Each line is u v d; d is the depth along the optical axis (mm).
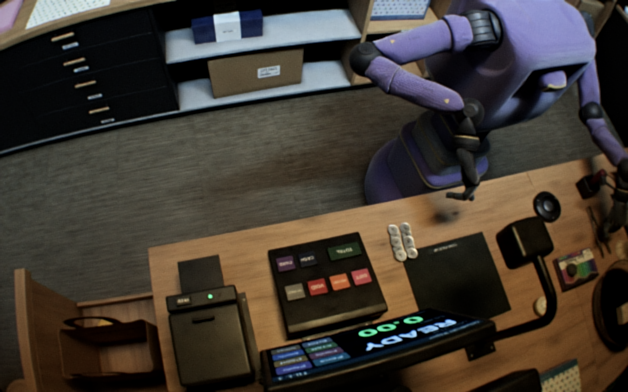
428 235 1023
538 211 1060
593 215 1069
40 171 2040
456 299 943
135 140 2172
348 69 2279
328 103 2371
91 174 2055
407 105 2409
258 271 952
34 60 1513
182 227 1955
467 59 1113
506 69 976
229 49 1860
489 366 867
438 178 1647
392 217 1040
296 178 2123
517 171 2243
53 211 1935
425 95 898
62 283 1763
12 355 1540
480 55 1065
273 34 1926
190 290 843
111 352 1173
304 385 511
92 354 1096
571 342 894
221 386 817
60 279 1771
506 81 1002
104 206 1974
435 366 867
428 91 894
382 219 1036
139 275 1824
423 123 1627
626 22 1882
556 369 813
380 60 940
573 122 2484
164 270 936
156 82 1904
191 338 742
